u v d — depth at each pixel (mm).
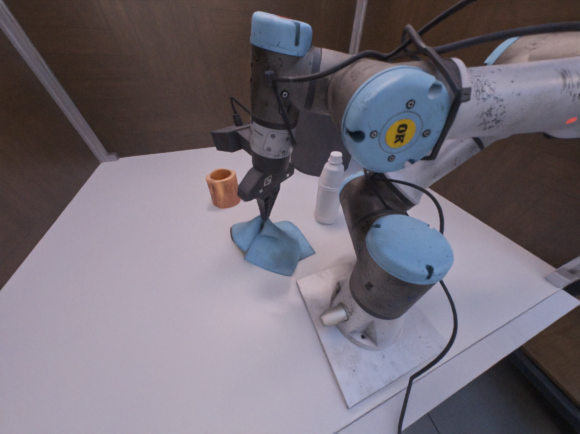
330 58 196
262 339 325
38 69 572
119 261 432
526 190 461
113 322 340
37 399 267
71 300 367
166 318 346
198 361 301
